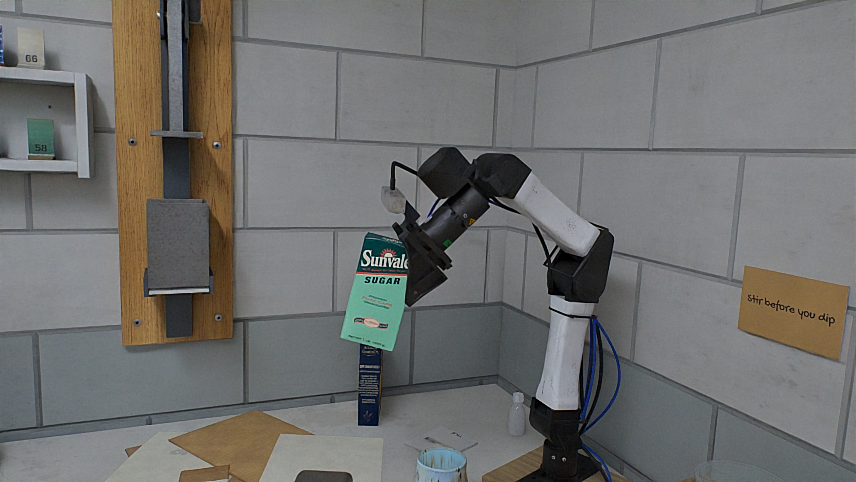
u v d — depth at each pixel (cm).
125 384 132.5
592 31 129.8
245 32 132.1
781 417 90.8
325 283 146.5
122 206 125.1
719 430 101.1
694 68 104.6
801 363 87.8
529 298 153.7
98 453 120.7
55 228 123.3
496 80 156.6
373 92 144.4
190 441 125.3
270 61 134.5
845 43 81.3
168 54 115.8
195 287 120.2
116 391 132.0
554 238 107.0
